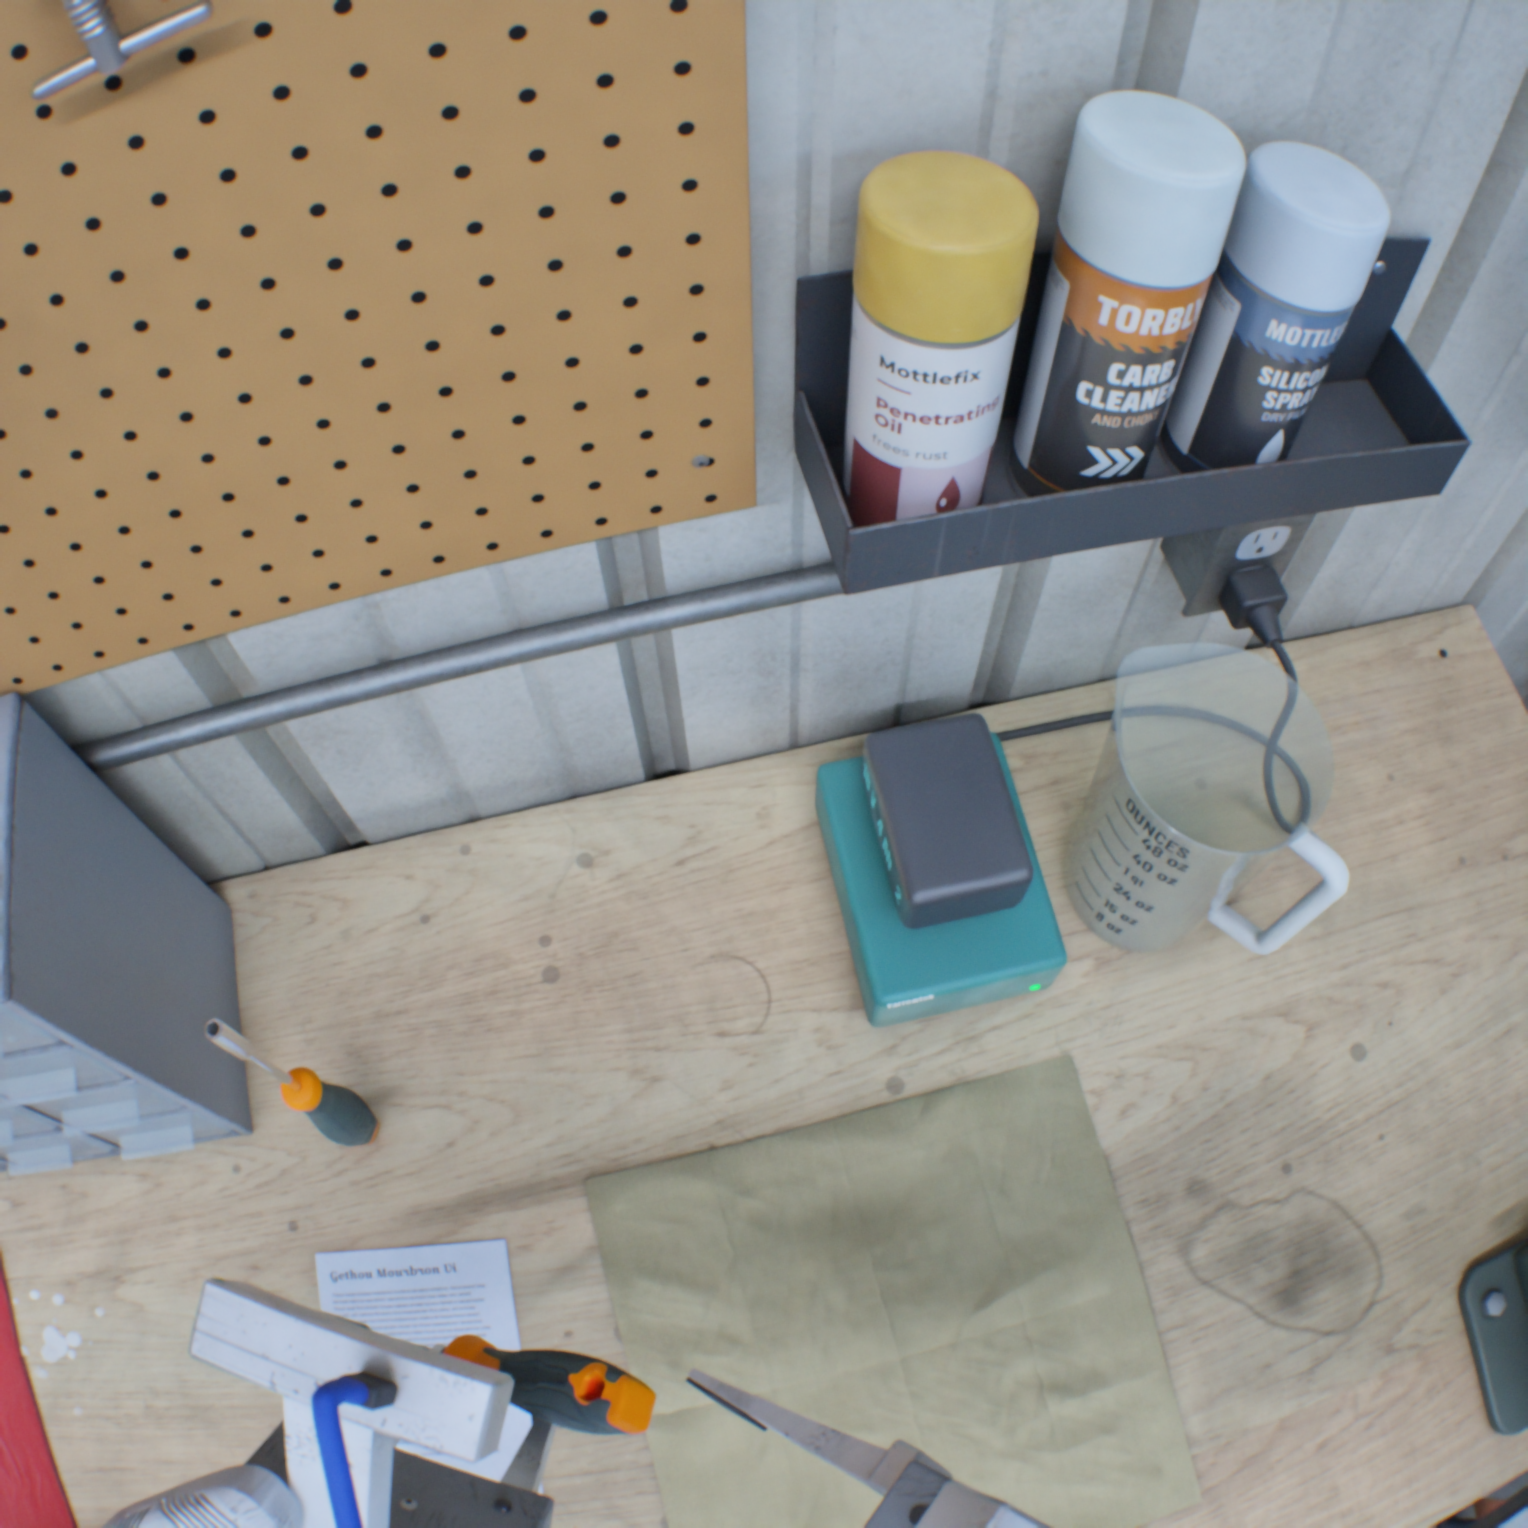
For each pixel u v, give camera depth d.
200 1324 0.287
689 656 0.707
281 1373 0.283
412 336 0.415
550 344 0.439
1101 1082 0.732
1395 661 0.867
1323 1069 0.731
